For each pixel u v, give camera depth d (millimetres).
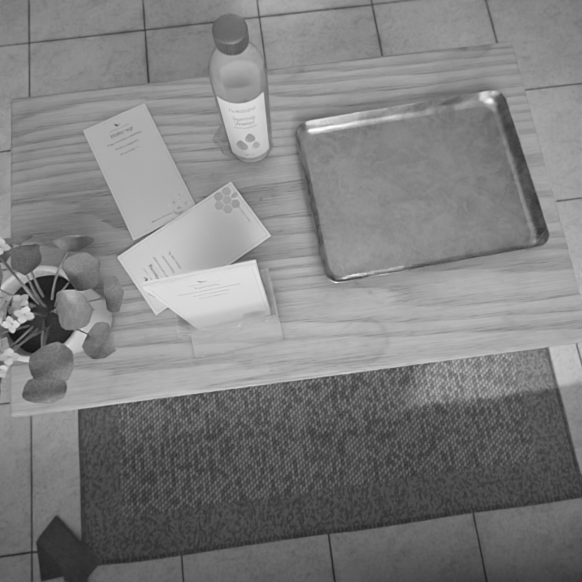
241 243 533
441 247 531
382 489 868
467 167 552
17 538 855
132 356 507
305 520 856
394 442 886
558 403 901
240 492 867
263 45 1088
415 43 1086
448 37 1089
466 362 918
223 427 892
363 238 533
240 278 356
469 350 508
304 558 847
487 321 515
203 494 867
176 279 329
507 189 546
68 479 878
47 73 1071
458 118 567
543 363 918
